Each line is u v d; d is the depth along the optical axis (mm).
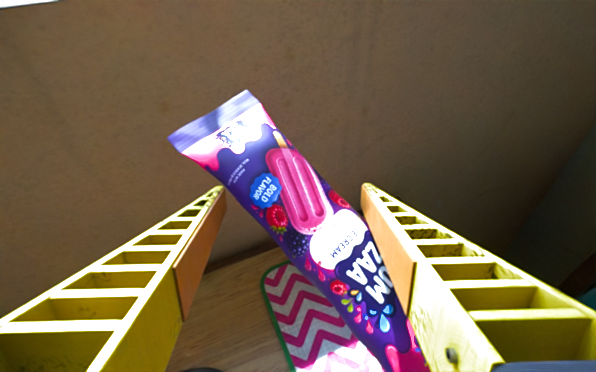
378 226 144
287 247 162
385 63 334
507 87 442
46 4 201
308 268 158
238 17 250
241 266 401
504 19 362
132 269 99
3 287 319
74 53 222
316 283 158
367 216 166
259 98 301
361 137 389
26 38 207
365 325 148
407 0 299
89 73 233
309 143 361
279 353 325
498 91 440
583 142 654
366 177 443
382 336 146
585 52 464
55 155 260
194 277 121
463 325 75
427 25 325
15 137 240
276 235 165
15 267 310
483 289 88
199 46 252
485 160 545
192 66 259
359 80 334
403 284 113
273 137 181
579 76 498
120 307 88
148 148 288
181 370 317
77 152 265
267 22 261
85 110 248
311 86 316
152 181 311
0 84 217
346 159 403
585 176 670
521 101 477
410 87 369
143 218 335
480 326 77
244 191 169
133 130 273
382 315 147
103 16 216
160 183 316
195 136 187
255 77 286
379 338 146
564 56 450
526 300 90
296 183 169
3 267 305
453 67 377
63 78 229
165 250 110
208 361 322
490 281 90
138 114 266
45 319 86
